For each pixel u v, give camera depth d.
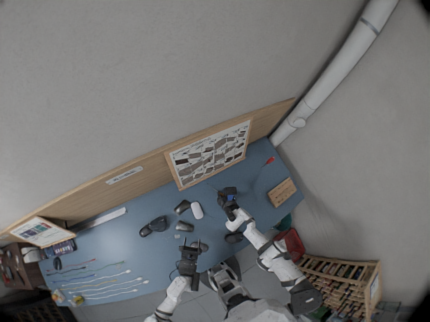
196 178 0.813
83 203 0.534
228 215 0.672
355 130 0.599
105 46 0.160
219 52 0.294
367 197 0.590
